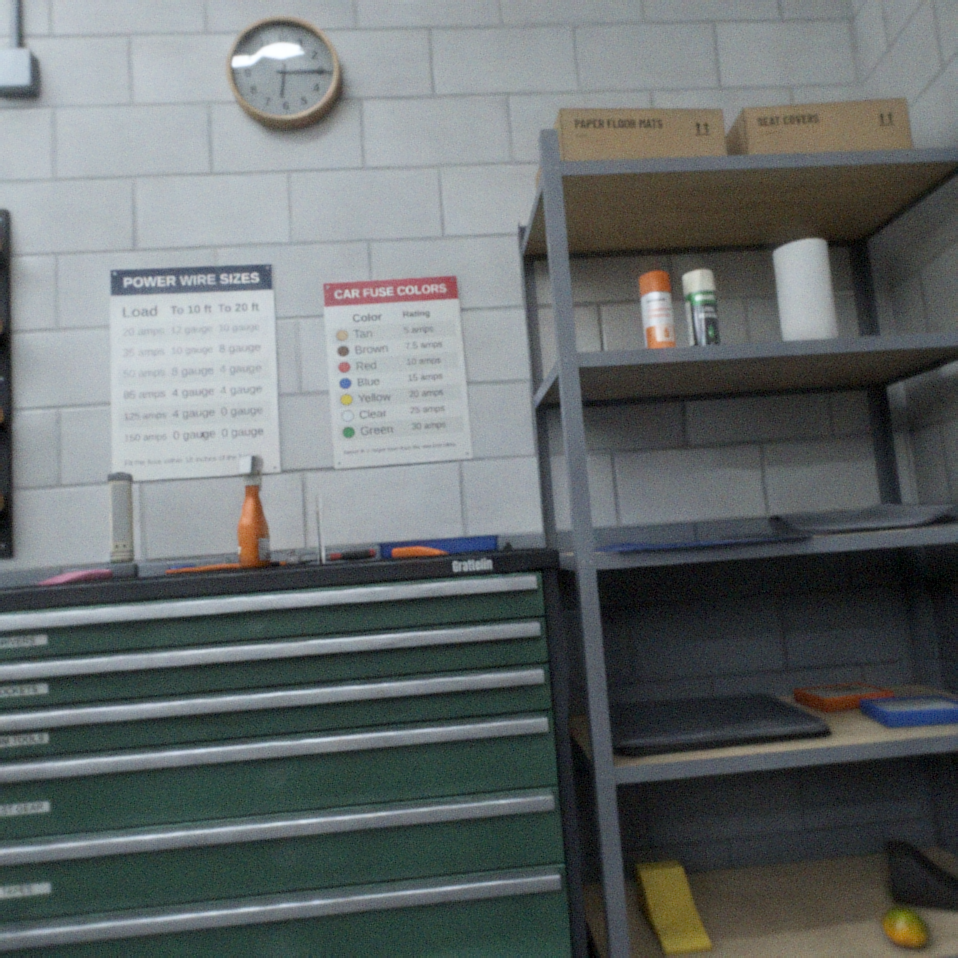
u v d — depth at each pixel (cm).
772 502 192.1
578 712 183.3
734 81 204.0
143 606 126.4
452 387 189.2
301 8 197.9
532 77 200.2
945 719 149.8
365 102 196.3
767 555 144.3
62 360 184.0
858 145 162.4
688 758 140.1
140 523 181.1
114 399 183.3
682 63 203.5
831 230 192.7
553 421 190.6
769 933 150.6
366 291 190.4
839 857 182.3
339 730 129.3
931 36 172.8
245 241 190.2
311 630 130.6
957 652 182.1
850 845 184.2
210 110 193.3
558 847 129.5
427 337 190.2
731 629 187.9
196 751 124.4
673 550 143.2
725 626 187.9
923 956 138.8
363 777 128.6
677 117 161.1
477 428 189.1
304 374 187.6
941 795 187.0
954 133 167.0
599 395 184.8
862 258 199.9
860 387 196.1
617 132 159.1
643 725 159.0
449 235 194.0
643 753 143.5
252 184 191.9
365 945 125.7
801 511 192.4
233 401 185.2
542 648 132.9
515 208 196.0
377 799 128.4
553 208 148.7
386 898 123.9
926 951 140.3
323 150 194.2
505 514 187.2
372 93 196.7
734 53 204.9
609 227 180.6
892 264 198.3
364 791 128.4
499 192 196.1
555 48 201.5
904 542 146.4
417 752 129.6
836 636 189.5
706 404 193.7
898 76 188.1
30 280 185.6
